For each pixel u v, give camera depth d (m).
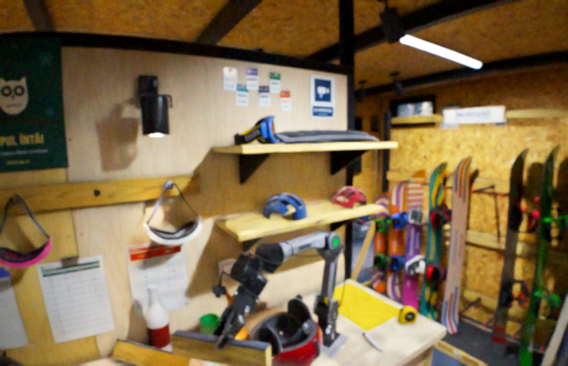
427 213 2.657
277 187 1.326
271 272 0.843
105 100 0.928
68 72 0.857
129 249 1.024
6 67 0.754
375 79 3.979
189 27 2.065
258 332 0.900
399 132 3.008
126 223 1.012
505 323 2.100
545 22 1.809
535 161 1.982
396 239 2.974
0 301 0.809
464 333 2.345
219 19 1.842
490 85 3.738
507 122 3.615
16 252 0.810
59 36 0.826
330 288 1.066
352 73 1.480
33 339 0.876
